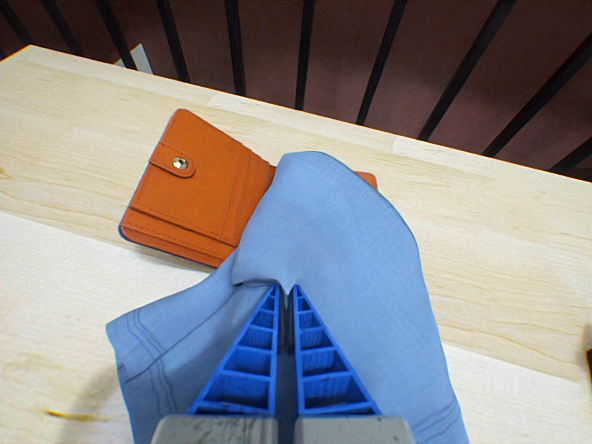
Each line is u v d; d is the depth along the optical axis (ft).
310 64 5.089
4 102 0.877
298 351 0.270
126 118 0.886
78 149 0.798
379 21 4.242
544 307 0.657
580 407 0.548
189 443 0.182
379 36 4.408
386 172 0.856
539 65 4.135
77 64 1.021
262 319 0.331
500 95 4.624
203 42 5.318
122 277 0.608
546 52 3.986
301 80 1.556
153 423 0.454
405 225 0.623
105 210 0.696
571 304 0.668
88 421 0.470
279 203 0.564
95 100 0.920
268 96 5.910
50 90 0.928
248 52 5.231
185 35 5.303
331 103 5.628
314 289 0.455
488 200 0.830
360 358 0.519
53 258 0.618
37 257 0.616
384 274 0.588
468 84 4.622
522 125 1.420
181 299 0.516
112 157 0.793
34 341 0.527
